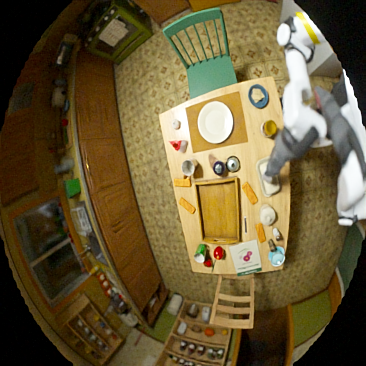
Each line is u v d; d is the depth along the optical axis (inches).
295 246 46.92
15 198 18.92
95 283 57.75
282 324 56.45
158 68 56.28
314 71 22.42
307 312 34.16
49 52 25.33
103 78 57.26
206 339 56.47
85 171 48.45
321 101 6.15
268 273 56.01
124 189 70.15
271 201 24.43
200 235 33.78
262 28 30.73
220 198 28.94
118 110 72.30
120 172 68.53
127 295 55.22
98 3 21.07
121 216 65.22
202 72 33.96
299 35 4.65
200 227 31.19
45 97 35.74
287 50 7.81
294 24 4.00
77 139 43.47
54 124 45.13
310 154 37.13
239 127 24.09
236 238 28.77
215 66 31.92
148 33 48.06
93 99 52.35
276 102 19.58
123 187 69.39
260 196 25.32
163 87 57.91
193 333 63.04
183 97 55.37
